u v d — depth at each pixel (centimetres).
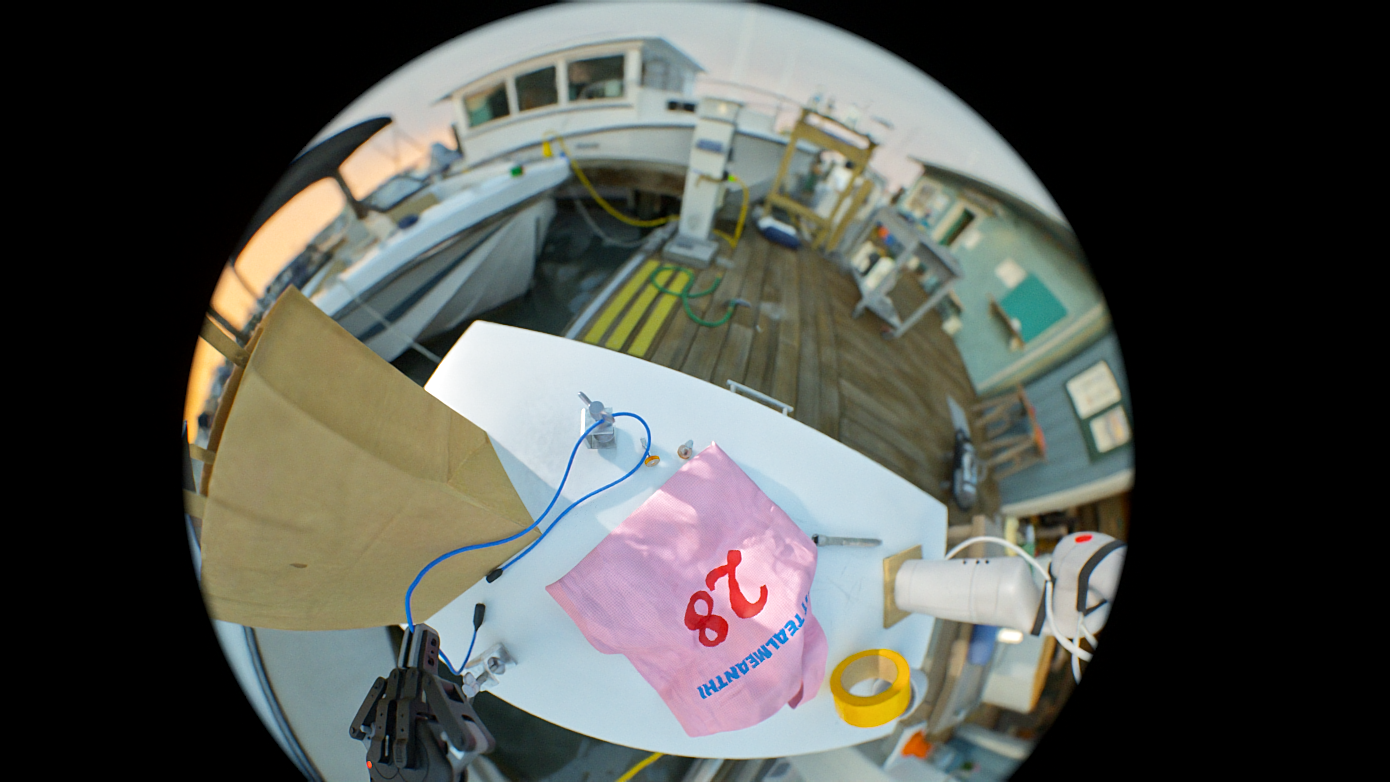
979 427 138.4
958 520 99.7
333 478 5.7
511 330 34.3
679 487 27.3
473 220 54.1
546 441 29.3
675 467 29.7
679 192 134.9
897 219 72.9
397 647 66.7
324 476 5.2
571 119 104.1
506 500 24.8
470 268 77.4
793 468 31.2
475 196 48.4
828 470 31.7
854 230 148.2
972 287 139.6
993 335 122.6
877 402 116.2
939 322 199.5
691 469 27.5
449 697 7.9
